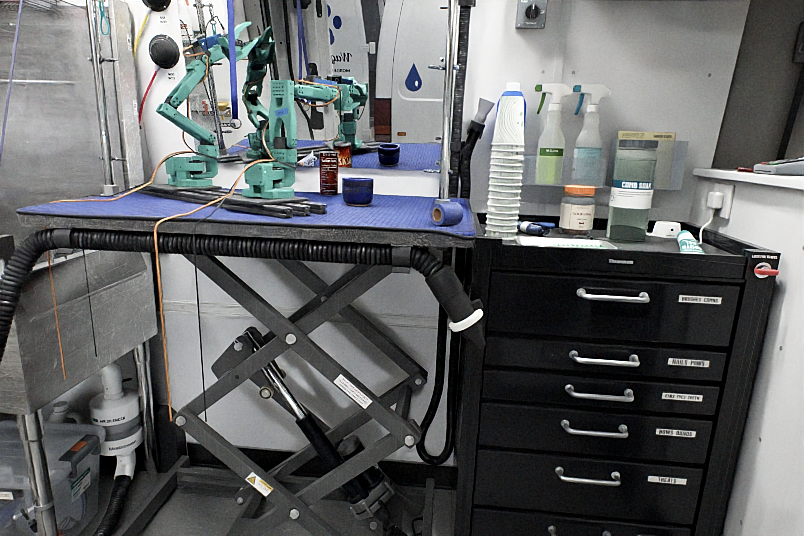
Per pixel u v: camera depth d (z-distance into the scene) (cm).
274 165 112.9
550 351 113.5
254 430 180.1
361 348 168.5
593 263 107.9
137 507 152.1
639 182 120.3
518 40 136.8
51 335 122.2
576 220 130.9
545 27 135.0
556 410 116.8
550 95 140.8
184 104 152.1
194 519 159.8
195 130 127.6
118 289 146.2
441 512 166.4
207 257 111.4
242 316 169.2
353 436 144.1
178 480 169.6
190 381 177.9
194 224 98.7
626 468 118.4
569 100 140.8
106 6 144.0
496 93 142.1
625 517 121.5
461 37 134.9
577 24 134.0
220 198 104.5
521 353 114.3
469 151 144.3
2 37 149.2
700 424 114.1
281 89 111.4
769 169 112.1
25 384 115.4
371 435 175.9
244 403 177.9
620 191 122.8
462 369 131.5
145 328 160.5
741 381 110.4
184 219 98.4
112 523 149.5
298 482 165.5
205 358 175.2
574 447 118.5
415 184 153.5
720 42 132.1
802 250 100.1
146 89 150.9
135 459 171.3
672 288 107.5
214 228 98.5
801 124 144.1
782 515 101.6
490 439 120.1
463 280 156.8
